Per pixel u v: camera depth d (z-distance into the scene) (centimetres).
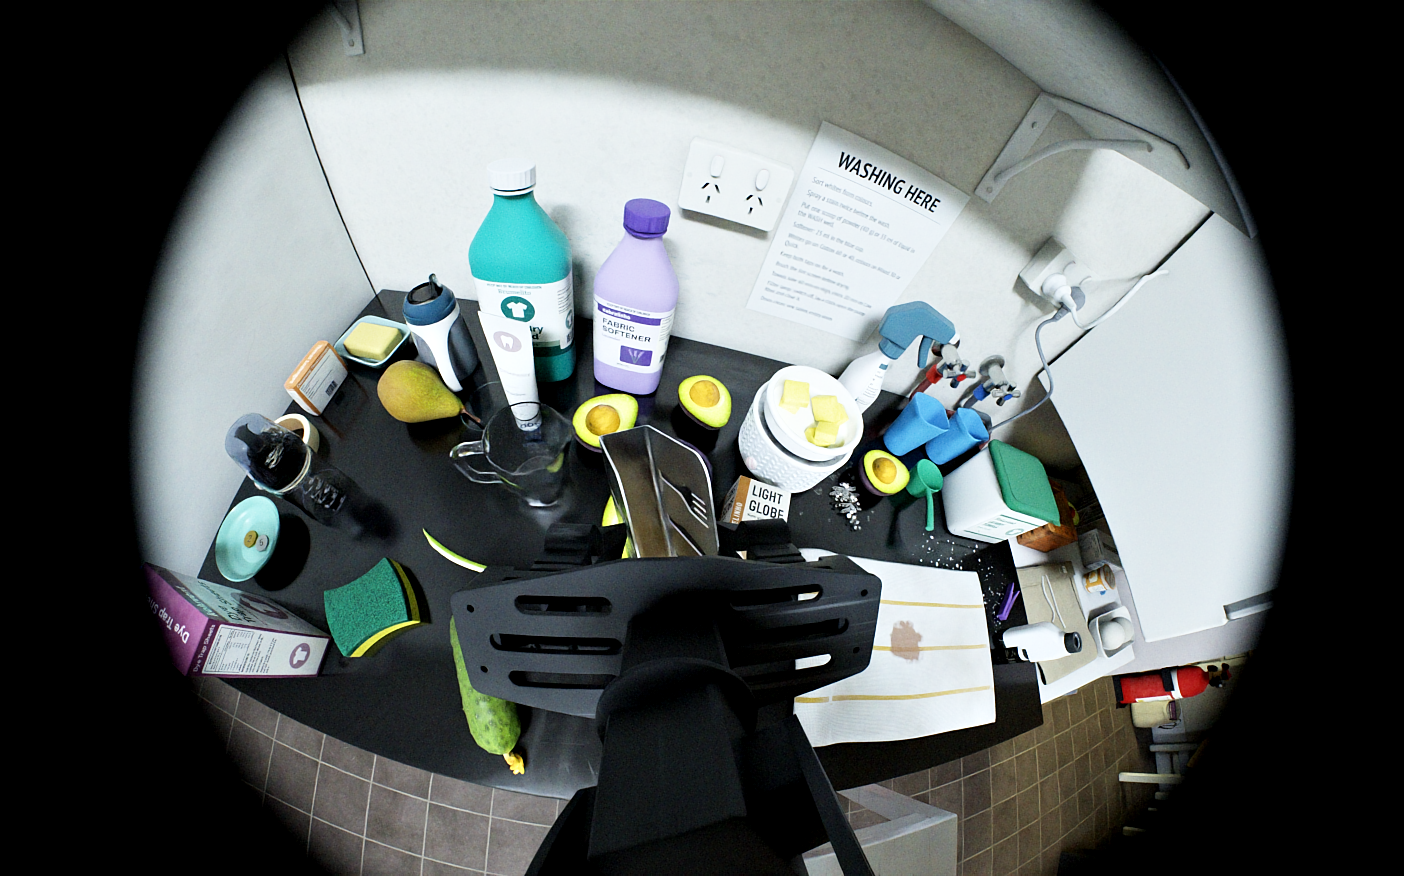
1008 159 27.5
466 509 34.2
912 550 46.2
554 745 25.2
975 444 49.6
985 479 44.3
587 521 37.5
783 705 32.0
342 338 37.6
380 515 30.7
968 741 32.6
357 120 24.6
